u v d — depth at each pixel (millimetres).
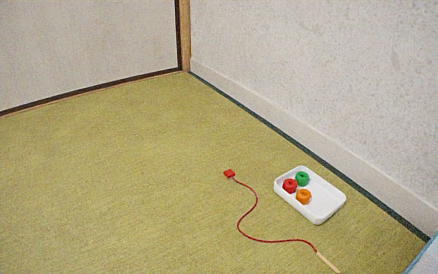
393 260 376
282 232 442
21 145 652
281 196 508
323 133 605
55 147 647
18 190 505
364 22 426
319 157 623
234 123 756
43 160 599
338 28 480
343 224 450
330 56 521
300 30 567
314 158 620
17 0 659
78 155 620
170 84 1002
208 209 489
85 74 910
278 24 620
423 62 356
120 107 841
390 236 418
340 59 501
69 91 906
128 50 957
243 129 729
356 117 510
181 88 968
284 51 635
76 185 530
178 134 705
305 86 612
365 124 495
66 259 380
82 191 516
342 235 430
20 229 419
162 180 554
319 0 494
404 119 416
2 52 706
